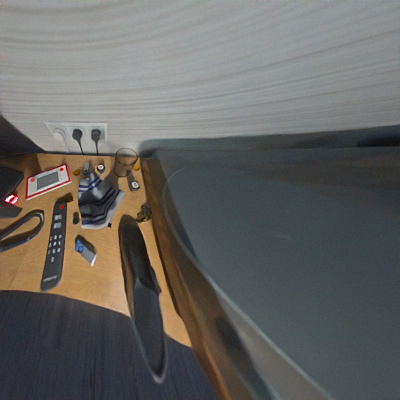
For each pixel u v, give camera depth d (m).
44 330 0.502
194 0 0.141
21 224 0.259
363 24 0.171
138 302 0.183
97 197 0.272
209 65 0.180
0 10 0.162
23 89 0.234
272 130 0.279
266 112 0.243
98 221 0.207
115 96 0.221
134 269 0.172
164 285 0.198
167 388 0.445
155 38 0.158
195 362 0.462
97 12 0.147
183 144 0.331
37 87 0.226
